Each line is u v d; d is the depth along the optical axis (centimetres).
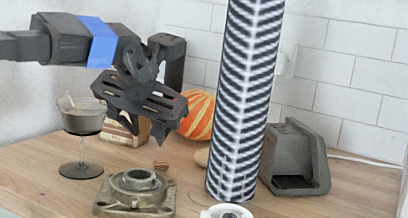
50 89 87.8
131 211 56.7
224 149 63.3
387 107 90.7
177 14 112.1
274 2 57.1
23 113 82.8
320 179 70.6
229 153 62.9
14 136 82.1
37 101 85.4
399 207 60.1
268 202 66.8
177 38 62.3
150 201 58.3
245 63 59.2
